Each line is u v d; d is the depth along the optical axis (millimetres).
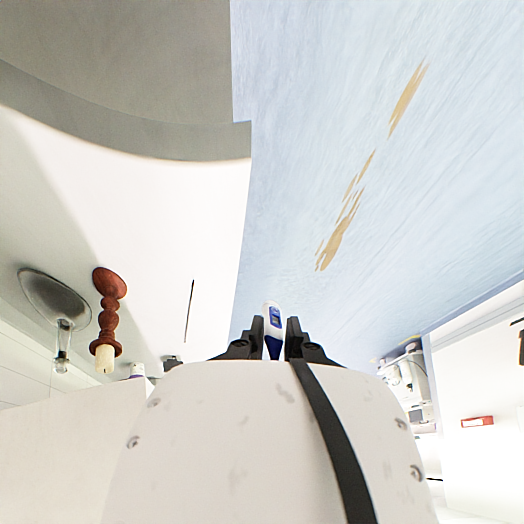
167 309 438
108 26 213
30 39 209
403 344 1811
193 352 714
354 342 1834
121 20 213
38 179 220
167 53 215
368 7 547
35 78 203
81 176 216
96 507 204
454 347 1408
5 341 312
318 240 781
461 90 656
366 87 594
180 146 210
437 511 1513
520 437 1235
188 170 213
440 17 584
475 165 777
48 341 403
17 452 199
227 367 64
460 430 1415
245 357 78
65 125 204
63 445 203
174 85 215
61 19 211
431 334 1516
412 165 711
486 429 1314
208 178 217
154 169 211
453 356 1413
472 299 1359
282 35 532
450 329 1426
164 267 296
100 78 212
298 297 1157
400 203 768
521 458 1244
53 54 210
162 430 51
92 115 205
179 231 247
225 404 51
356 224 770
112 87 212
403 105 629
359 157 656
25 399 347
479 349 1322
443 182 774
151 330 525
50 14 210
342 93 586
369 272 960
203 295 400
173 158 209
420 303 1258
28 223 243
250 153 214
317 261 862
